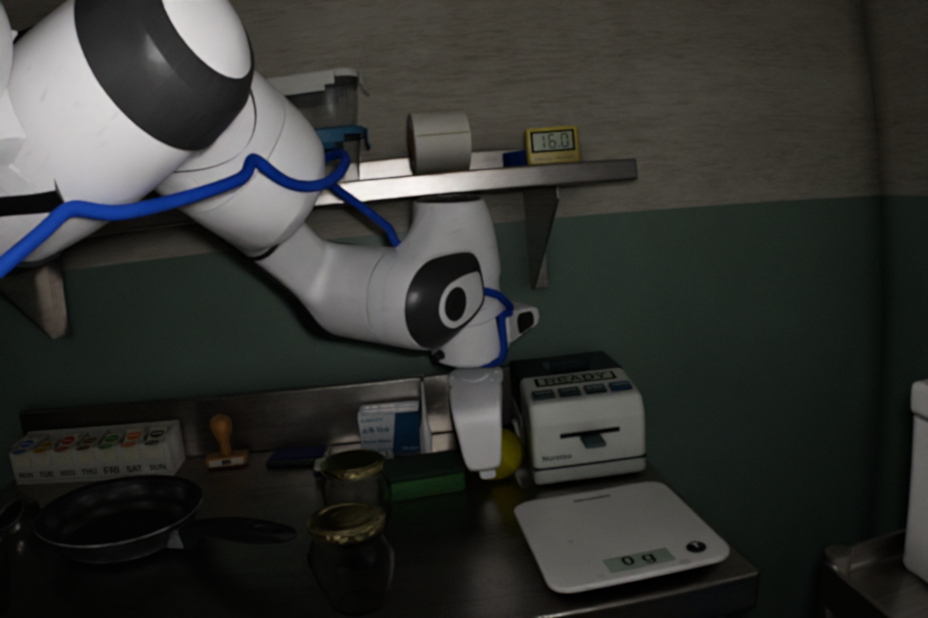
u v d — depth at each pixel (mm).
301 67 961
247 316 999
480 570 622
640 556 579
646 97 1016
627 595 550
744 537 1134
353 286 656
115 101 272
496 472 808
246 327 1001
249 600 588
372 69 971
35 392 978
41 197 291
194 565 656
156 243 971
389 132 986
